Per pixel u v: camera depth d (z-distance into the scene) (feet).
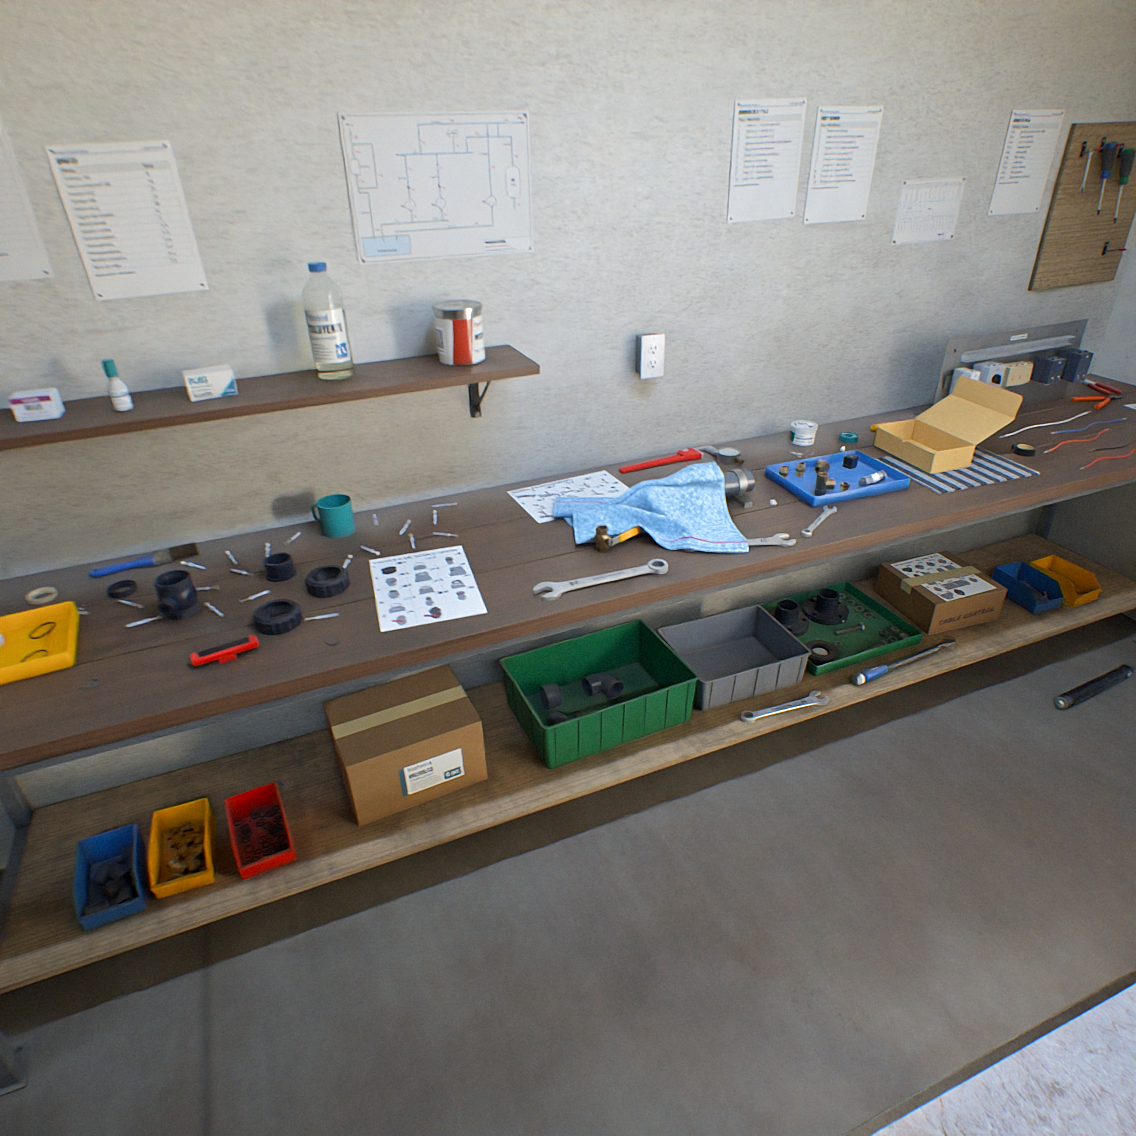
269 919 6.220
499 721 7.174
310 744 6.971
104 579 5.529
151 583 5.461
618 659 7.757
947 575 8.481
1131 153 7.722
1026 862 6.503
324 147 5.183
